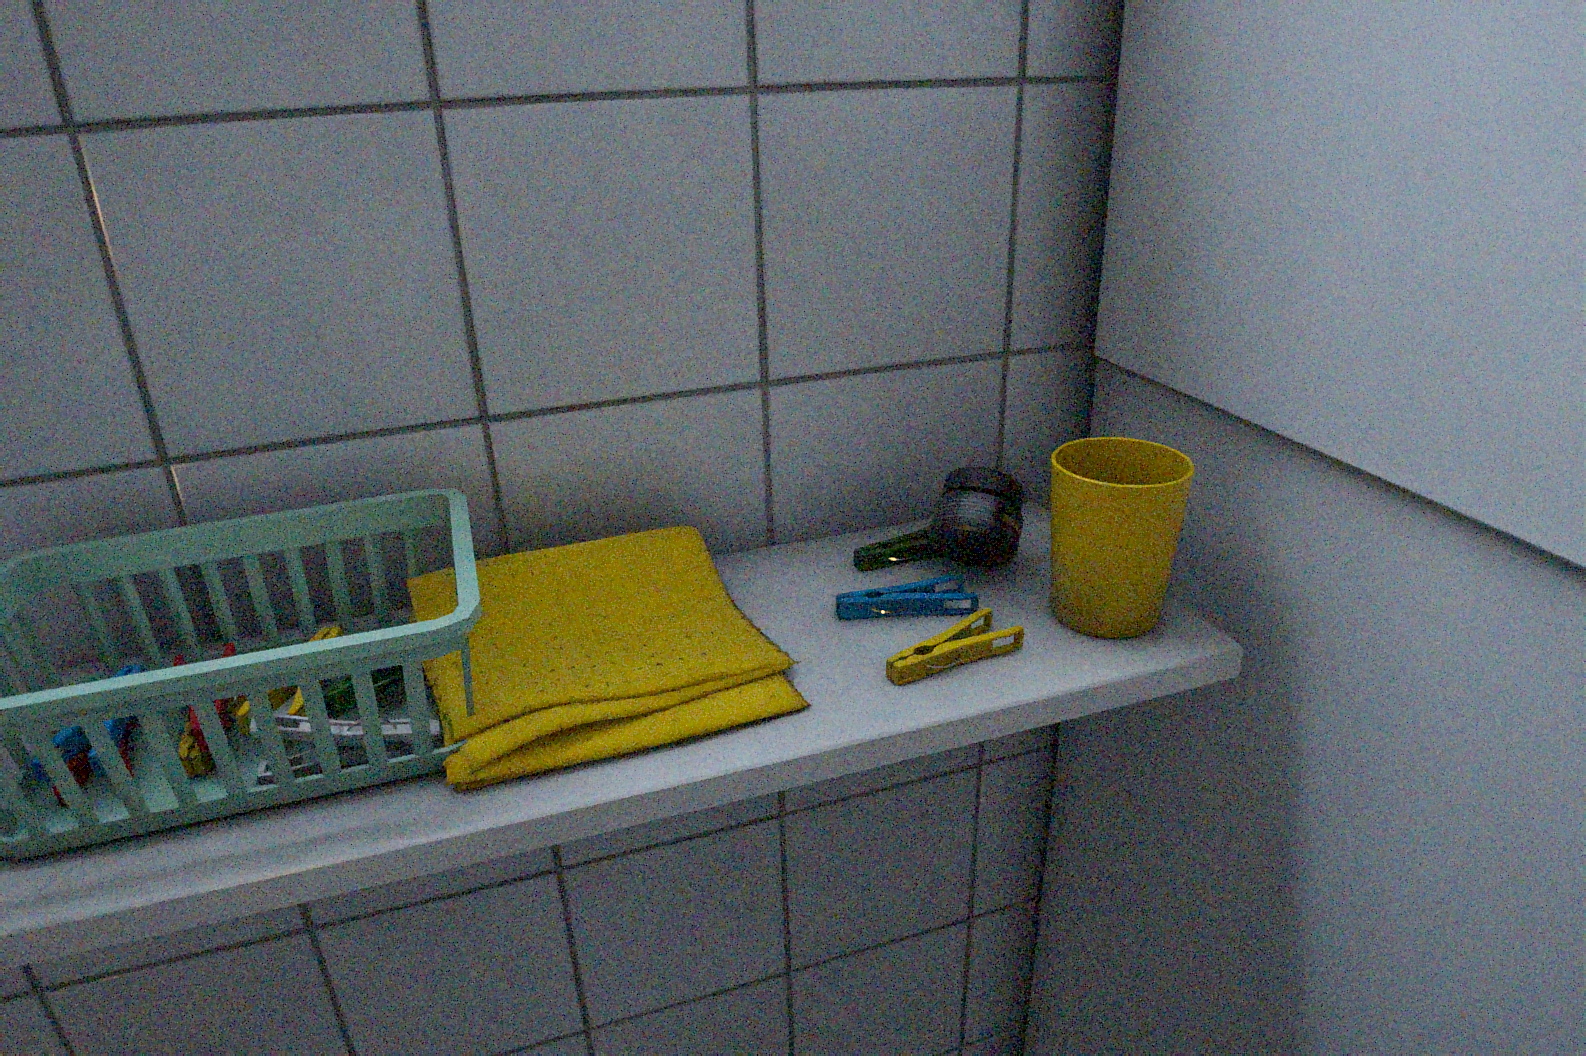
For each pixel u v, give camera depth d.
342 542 0.534
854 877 0.755
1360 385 0.434
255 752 0.434
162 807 0.390
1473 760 0.418
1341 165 0.423
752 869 0.719
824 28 0.510
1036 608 0.540
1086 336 0.634
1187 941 0.634
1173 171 0.523
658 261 0.530
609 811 0.412
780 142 0.526
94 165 0.432
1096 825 0.718
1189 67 0.498
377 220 0.479
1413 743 0.447
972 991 0.855
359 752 0.419
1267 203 0.466
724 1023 0.772
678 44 0.491
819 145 0.533
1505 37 0.347
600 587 0.519
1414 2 0.377
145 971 0.595
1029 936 0.850
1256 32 0.454
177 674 0.360
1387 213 0.406
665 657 0.482
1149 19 0.519
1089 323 0.630
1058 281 0.612
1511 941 0.412
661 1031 0.754
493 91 0.473
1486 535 0.397
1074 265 0.611
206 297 0.467
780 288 0.557
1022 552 0.600
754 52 0.505
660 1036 0.756
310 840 0.390
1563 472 0.354
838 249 0.559
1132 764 0.663
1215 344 0.515
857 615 0.534
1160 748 0.631
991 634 0.496
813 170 0.537
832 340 0.579
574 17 0.472
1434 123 0.379
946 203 0.569
